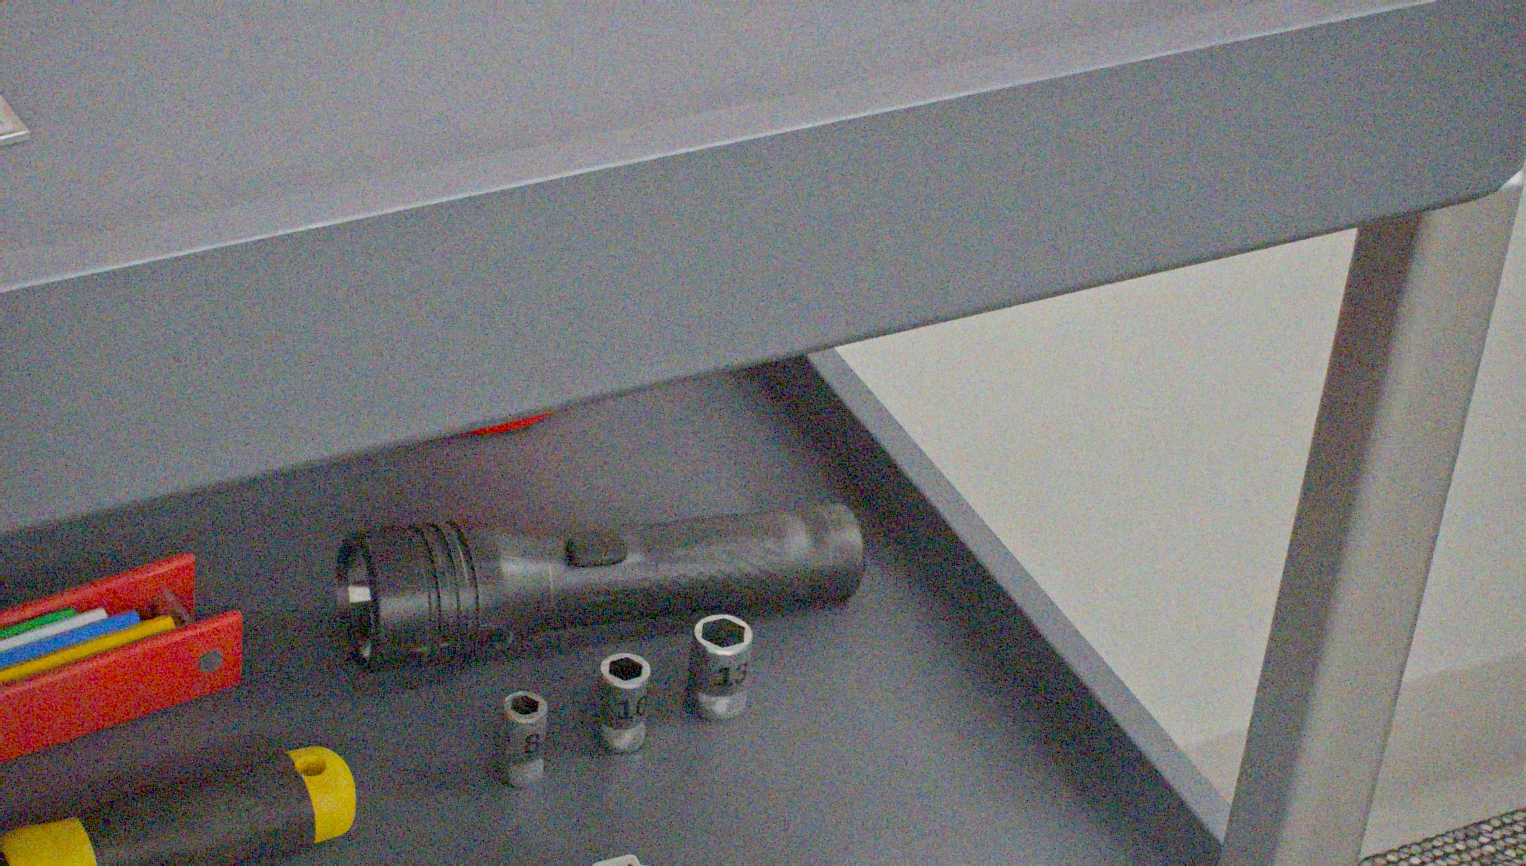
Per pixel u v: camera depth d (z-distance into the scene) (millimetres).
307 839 1184
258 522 1313
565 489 1342
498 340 862
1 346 801
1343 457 1047
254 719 1237
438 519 1323
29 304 799
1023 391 1720
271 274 823
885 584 1318
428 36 939
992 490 1747
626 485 1347
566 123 915
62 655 1211
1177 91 915
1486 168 980
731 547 1279
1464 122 967
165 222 816
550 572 1256
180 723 1232
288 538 1308
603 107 922
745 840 1215
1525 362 1869
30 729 1208
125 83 911
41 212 868
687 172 860
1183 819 1205
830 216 887
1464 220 996
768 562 1282
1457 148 971
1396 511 1049
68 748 1218
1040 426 1738
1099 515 1789
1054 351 1715
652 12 957
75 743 1221
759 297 891
